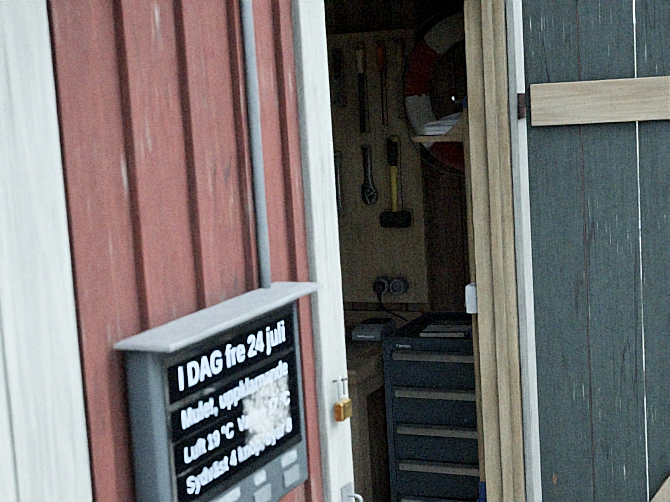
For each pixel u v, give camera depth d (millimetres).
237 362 1824
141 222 1679
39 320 1467
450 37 4315
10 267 1421
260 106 2007
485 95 3157
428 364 4144
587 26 3045
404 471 4240
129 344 1620
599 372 3164
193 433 1716
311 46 2103
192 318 1765
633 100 3025
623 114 3035
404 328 4360
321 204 2140
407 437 4216
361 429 4138
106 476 1609
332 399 2182
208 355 1750
